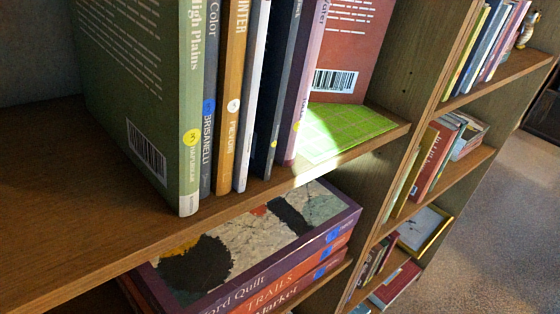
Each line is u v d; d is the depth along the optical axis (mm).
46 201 358
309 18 359
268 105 385
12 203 349
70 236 330
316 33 366
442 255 1978
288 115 425
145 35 300
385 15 545
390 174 684
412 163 813
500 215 2337
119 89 382
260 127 406
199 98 301
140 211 367
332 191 737
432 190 1076
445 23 532
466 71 706
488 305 1764
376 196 725
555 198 2593
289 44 338
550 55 1132
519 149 3099
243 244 594
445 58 547
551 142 3284
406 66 596
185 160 329
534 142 3250
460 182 1488
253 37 312
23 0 425
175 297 502
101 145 440
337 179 790
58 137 439
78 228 339
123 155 431
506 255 2056
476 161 1249
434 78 569
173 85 291
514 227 2264
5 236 320
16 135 429
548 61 1120
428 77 575
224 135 357
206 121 339
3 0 413
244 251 583
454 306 1728
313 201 704
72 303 641
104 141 447
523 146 3155
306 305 1031
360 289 1183
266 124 397
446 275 1871
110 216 356
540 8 1128
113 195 378
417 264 1774
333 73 588
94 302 649
